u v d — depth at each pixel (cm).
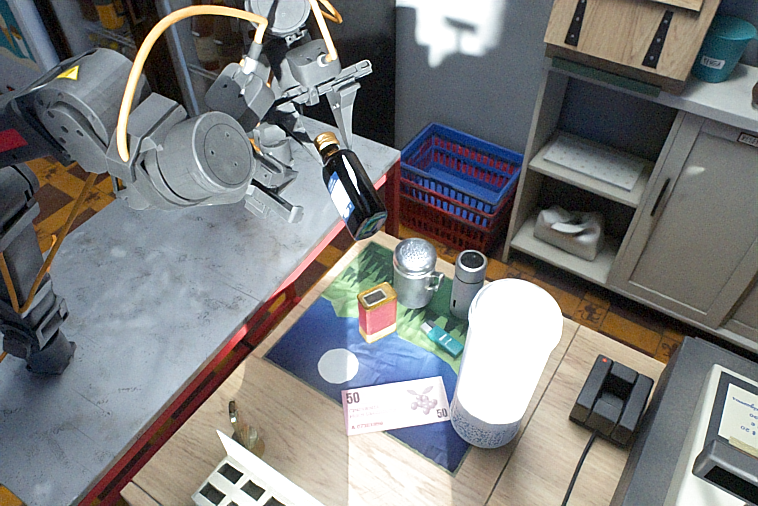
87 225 109.5
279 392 91.2
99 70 44.2
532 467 82.9
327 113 206.6
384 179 122.5
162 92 230.0
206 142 43.9
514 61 205.3
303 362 94.8
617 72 159.6
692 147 163.7
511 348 65.6
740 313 191.7
